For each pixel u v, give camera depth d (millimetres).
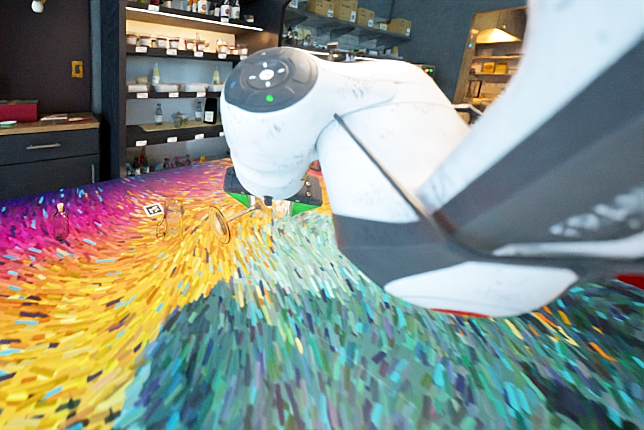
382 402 344
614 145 55
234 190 359
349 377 371
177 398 340
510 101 73
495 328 453
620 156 56
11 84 1484
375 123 162
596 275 75
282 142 178
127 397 339
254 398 343
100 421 315
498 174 78
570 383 374
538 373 385
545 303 110
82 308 463
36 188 1297
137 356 388
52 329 424
